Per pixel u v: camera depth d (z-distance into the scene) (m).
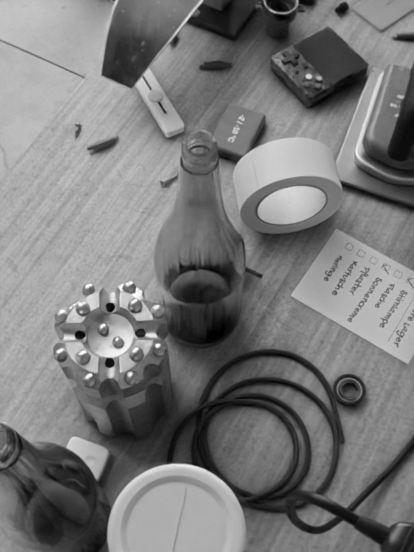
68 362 0.641
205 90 0.994
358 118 0.961
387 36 1.042
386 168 0.910
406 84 0.930
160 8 0.911
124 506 0.512
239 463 0.775
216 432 0.790
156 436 0.787
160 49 0.904
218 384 0.813
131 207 0.912
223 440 0.786
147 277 0.870
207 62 1.007
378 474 0.771
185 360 0.825
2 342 0.832
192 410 0.800
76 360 0.637
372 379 0.818
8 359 0.823
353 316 0.850
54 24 2.206
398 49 1.032
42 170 0.934
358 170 0.925
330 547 0.738
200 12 1.041
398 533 0.418
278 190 0.815
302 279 0.870
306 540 0.741
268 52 1.025
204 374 0.818
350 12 1.062
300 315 0.851
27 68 2.129
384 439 0.788
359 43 1.035
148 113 0.976
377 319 0.849
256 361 0.826
